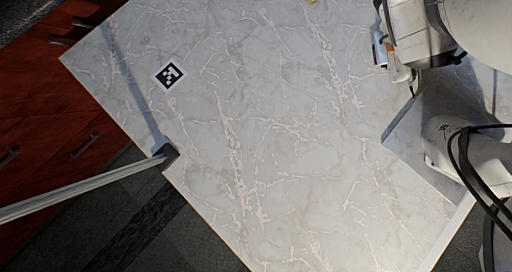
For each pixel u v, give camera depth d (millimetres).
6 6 522
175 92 560
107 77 571
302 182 506
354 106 548
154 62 581
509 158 264
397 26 289
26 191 881
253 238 479
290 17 610
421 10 275
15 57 585
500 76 565
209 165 517
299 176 510
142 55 586
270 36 597
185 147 527
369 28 600
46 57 638
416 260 467
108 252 1145
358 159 518
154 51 588
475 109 534
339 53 583
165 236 1162
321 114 544
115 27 607
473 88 558
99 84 567
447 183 494
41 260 1139
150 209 1194
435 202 494
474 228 1161
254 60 580
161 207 1196
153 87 564
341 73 570
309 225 485
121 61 582
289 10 616
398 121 533
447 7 112
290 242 477
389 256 469
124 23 609
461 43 116
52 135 810
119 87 565
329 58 580
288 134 533
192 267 1126
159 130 537
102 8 665
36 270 1128
